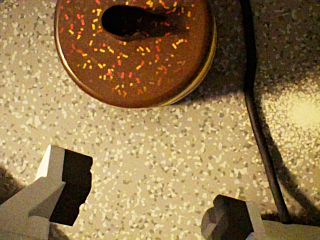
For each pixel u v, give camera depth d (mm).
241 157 345
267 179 336
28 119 361
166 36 273
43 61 359
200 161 348
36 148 361
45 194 151
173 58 273
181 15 272
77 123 357
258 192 344
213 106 346
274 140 342
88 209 358
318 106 339
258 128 337
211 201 348
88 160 172
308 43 339
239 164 345
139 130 352
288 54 340
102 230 357
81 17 278
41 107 360
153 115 351
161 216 352
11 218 138
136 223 354
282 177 342
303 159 340
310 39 338
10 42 362
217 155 347
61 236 360
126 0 275
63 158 167
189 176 349
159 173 351
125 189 354
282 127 341
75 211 167
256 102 343
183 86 274
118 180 355
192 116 348
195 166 348
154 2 274
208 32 272
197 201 349
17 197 145
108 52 277
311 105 339
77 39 279
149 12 264
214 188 347
